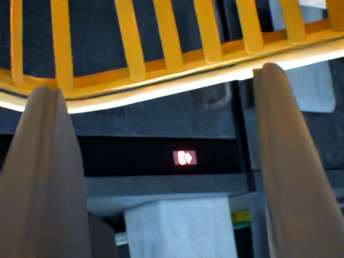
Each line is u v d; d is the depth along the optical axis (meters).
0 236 0.081
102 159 1.382
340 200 2.201
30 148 0.088
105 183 1.367
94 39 1.426
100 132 1.390
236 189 1.571
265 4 1.760
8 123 1.274
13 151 0.088
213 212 1.569
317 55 0.227
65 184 0.093
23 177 0.086
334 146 1.809
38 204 0.084
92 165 1.366
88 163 1.361
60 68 0.243
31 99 0.093
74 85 0.249
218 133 1.579
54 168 0.089
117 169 1.399
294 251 0.076
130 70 0.242
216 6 1.579
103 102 0.245
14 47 0.226
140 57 0.241
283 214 0.079
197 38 1.599
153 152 1.461
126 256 1.864
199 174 1.525
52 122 0.091
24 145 0.089
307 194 0.080
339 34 0.224
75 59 1.389
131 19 0.241
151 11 1.533
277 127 0.086
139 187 1.414
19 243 0.081
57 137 0.091
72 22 1.402
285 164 0.083
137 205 1.536
